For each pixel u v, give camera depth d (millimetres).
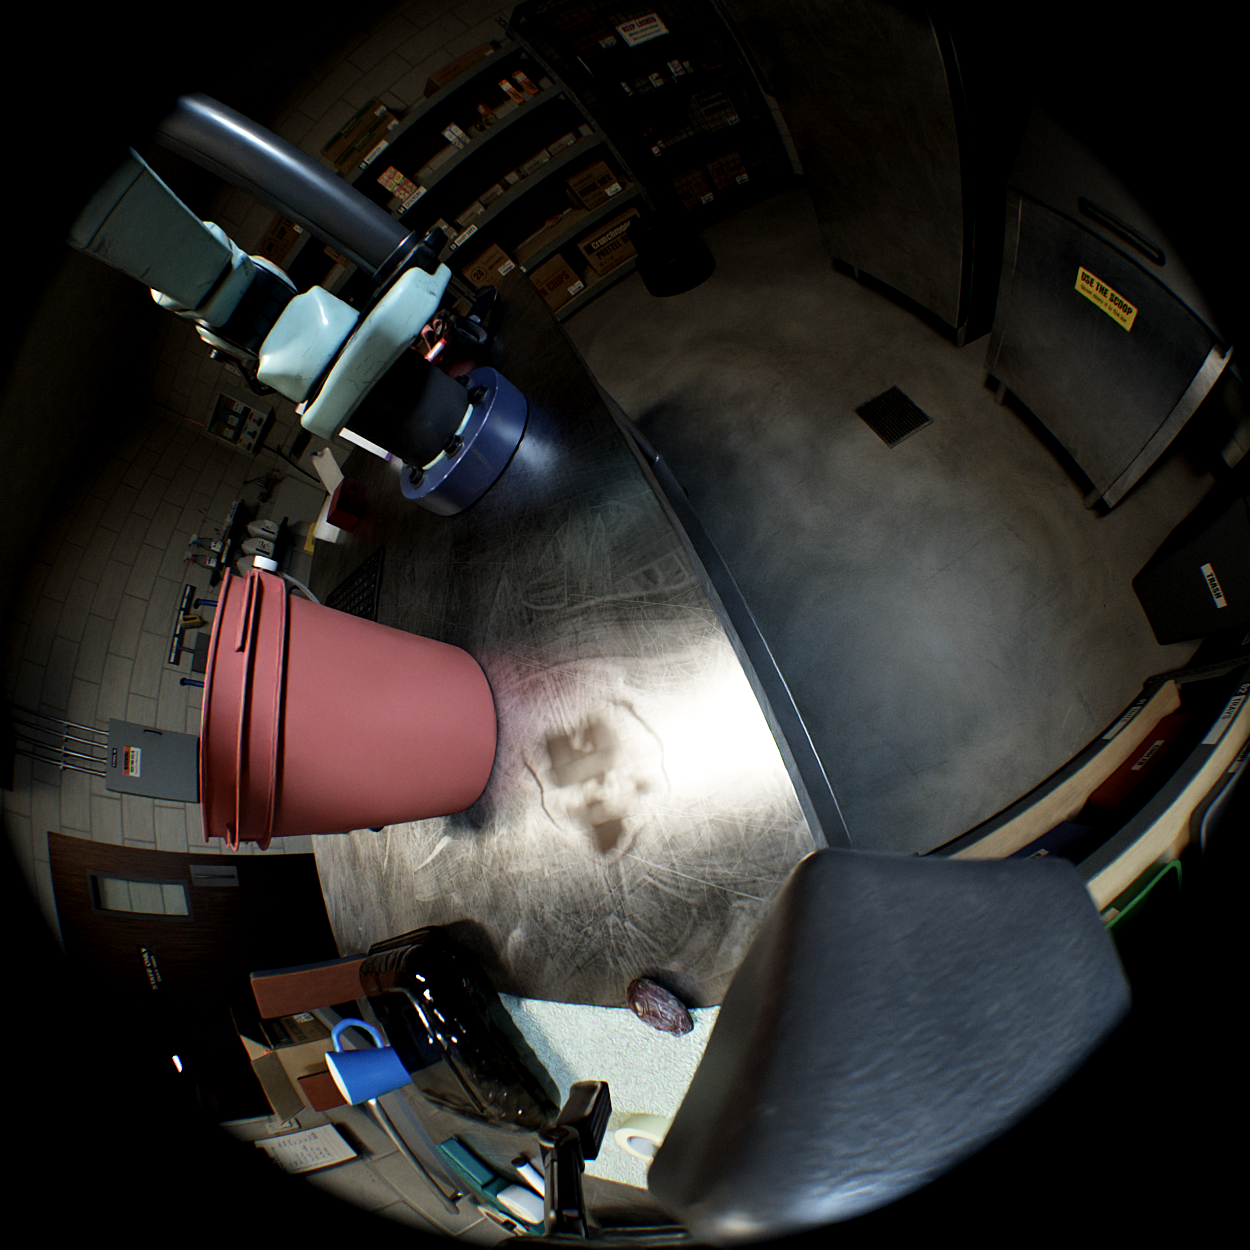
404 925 278
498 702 277
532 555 298
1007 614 679
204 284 92
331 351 214
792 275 1302
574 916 197
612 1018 156
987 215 362
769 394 1227
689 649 211
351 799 166
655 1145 86
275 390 221
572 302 1991
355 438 510
